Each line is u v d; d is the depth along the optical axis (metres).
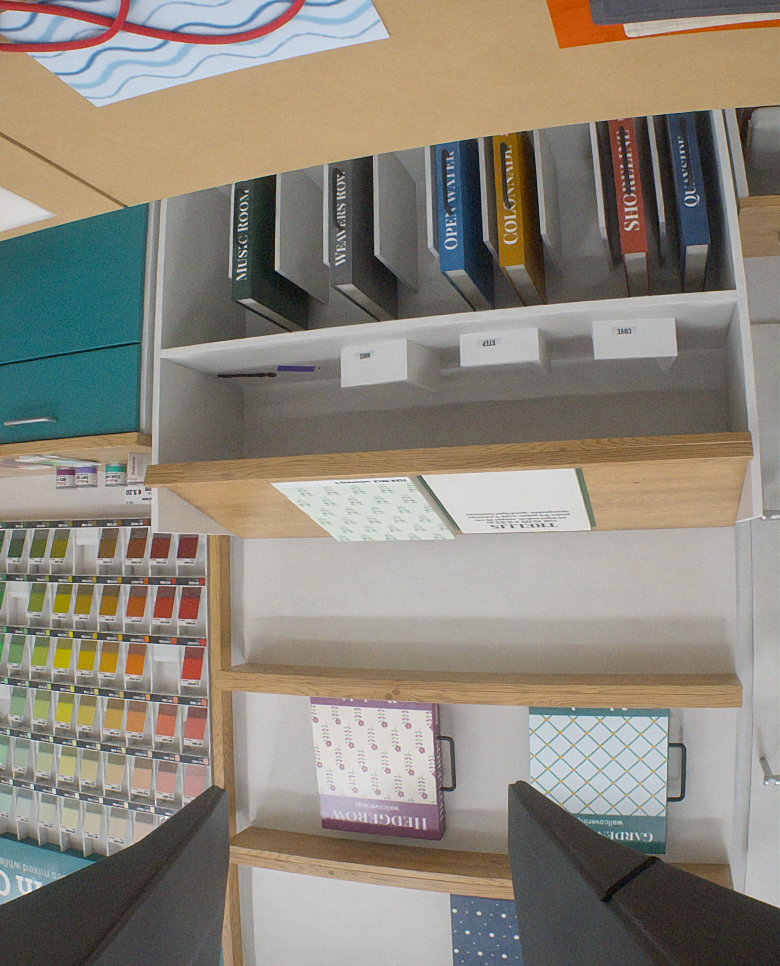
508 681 1.710
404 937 1.861
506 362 1.591
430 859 1.782
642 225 1.472
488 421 1.892
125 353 1.773
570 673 1.783
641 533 1.754
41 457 1.849
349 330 1.609
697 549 1.709
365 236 1.750
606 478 1.496
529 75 0.372
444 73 0.372
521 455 1.423
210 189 1.978
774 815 1.600
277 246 1.795
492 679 1.744
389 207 1.789
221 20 0.322
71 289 1.846
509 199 1.569
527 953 0.105
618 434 1.787
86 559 2.256
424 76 0.375
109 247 1.816
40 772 2.200
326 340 1.656
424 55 0.357
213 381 1.976
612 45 0.343
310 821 1.969
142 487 2.204
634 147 1.485
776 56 0.337
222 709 2.012
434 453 1.482
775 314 1.697
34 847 2.199
